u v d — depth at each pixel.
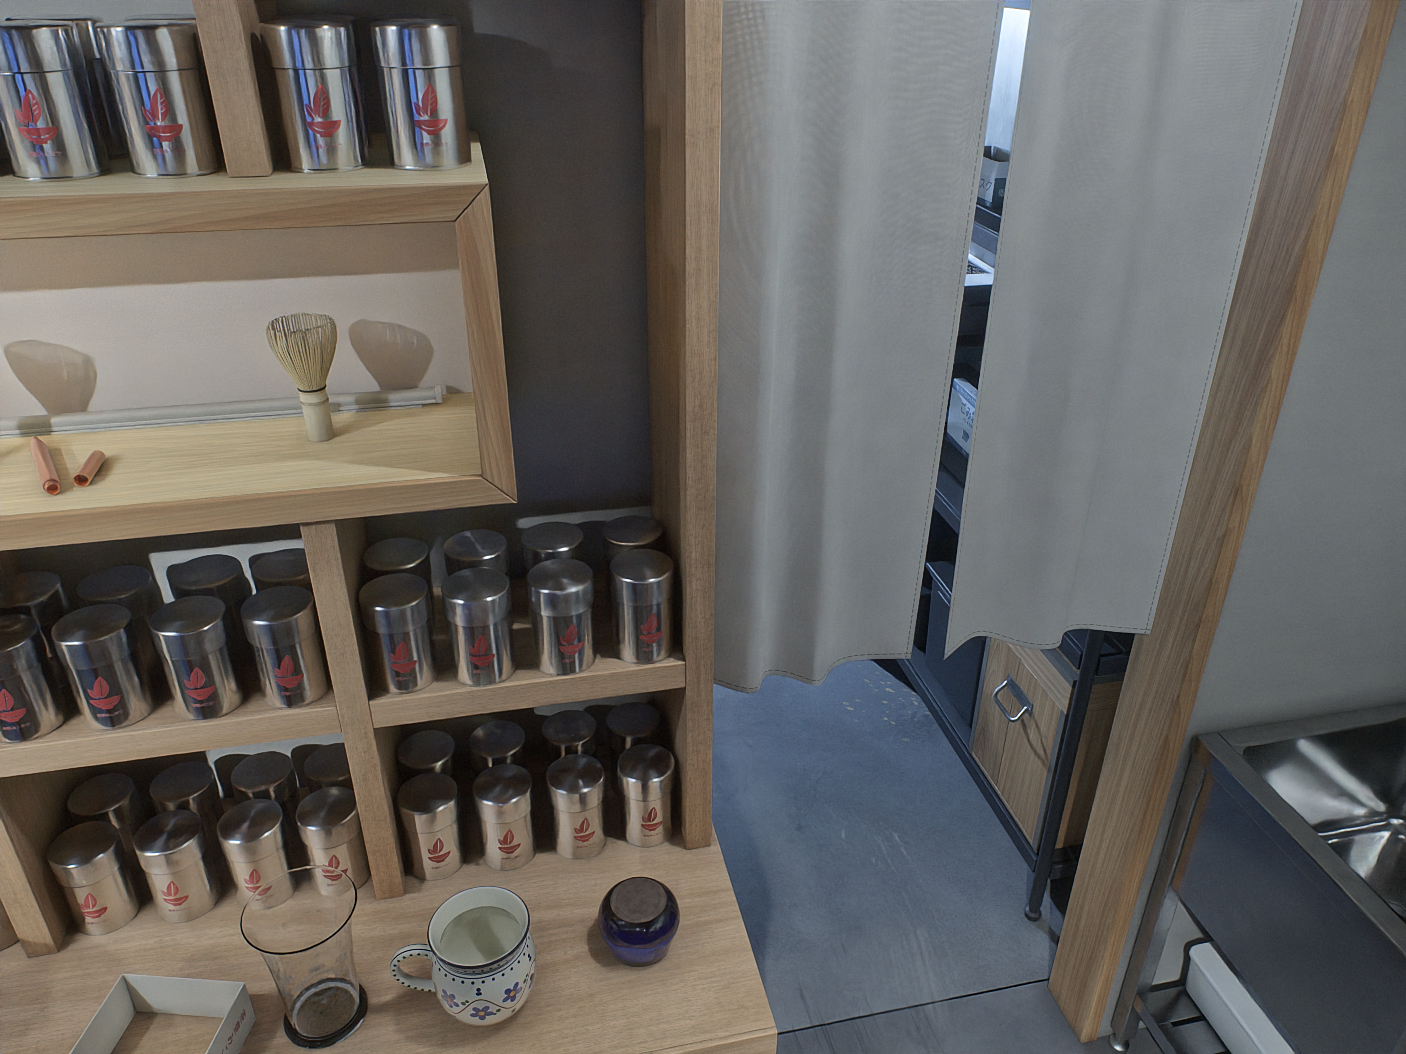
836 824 2.268
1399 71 1.085
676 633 1.159
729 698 2.644
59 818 1.145
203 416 0.998
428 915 1.158
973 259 2.763
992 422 1.211
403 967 1.099
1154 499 1.302
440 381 1.063
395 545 1.114
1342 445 1.310
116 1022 1.017
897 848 2.210
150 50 0.751
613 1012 1.055
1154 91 1.052
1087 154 1.072
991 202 2.102
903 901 2.087
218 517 0.869
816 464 1.158
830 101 0.989
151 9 0.909
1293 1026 1.371
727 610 1.230
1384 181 1.144
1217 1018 1.649
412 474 0.908
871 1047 1.809
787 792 2.352
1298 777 1.537
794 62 0.972
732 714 2.589
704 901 1.179
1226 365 1.293
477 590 1.038
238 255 0.965
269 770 1.206
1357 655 1.505
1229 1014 1.616
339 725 1.054
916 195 1.060
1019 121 1.037
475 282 0.825
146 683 1.022
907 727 2.553
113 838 1.113
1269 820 1.365
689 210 0.886
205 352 0.999
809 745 2.492
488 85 0.997
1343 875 1.271
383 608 1.011
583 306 1.119
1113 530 1.333
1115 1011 1.788
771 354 1.074
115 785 1.182
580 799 1.186
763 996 1.073
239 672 1.039
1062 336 1.166
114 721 1.004
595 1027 1.040
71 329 0.963
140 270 0.952
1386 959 1.199
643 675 1.109
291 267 0.980
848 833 2.246
